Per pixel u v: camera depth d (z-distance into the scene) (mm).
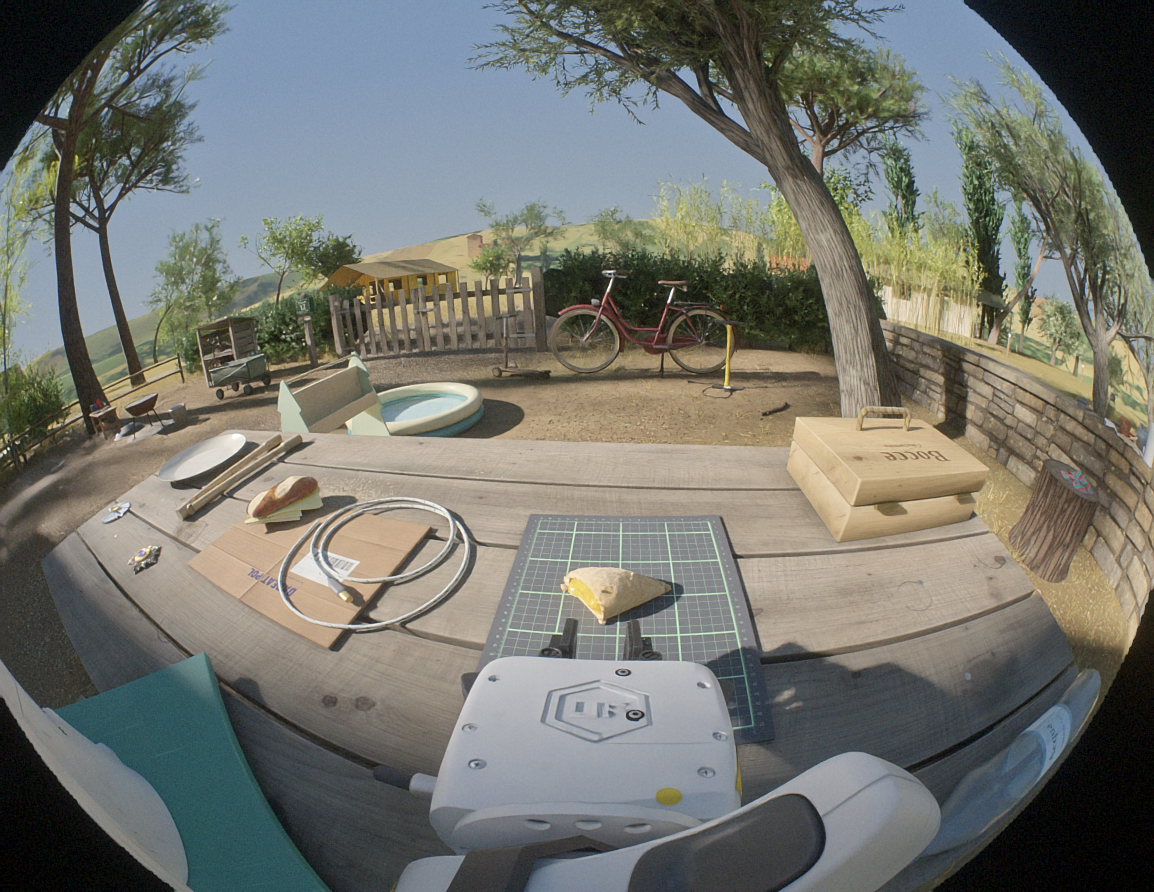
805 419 495
